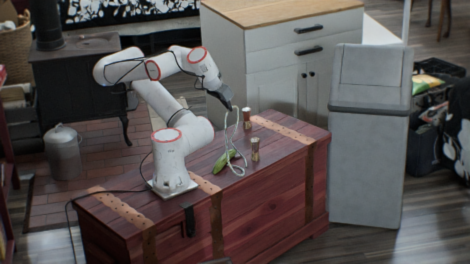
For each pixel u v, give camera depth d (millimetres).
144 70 2344
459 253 2926
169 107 2577
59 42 3793
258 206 2733
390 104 2819
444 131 3340
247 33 3478
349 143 2956
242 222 2694
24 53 4363
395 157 2924
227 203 2594
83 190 3558
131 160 3831
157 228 2352
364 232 3103
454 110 3243
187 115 2555
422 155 3416
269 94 3689
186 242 2502
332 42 3734
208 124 2565
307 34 3641
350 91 2875
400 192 3000
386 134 2886
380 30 5012
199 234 2538
